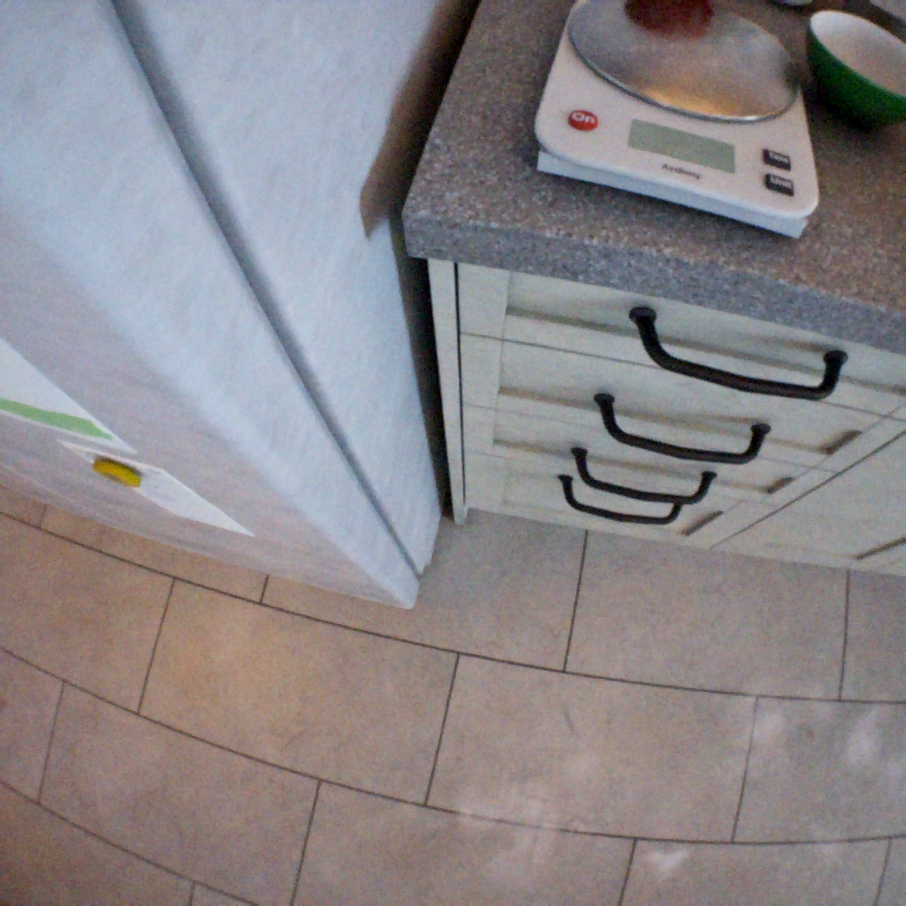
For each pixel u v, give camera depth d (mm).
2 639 1068
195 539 745
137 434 276
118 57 120
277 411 277
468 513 1170
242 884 876
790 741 948
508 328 475
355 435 426
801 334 398
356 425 424
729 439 567
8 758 957
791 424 524
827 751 930
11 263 135
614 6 355
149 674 1048
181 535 750
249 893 868
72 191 119
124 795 942
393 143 375
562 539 1142
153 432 264
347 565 568
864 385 423
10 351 202
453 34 477
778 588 1076
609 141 299
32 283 144
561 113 309
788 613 1053
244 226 214
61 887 843
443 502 1181
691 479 693
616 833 905
